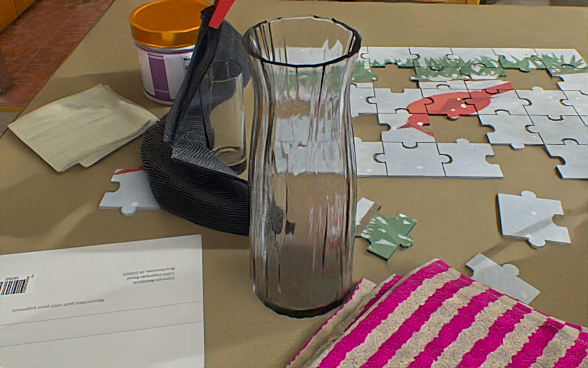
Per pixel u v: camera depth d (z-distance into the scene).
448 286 0.402
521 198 0.515
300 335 0.403
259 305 0.423
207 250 0.468
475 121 0.622
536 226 0.486
